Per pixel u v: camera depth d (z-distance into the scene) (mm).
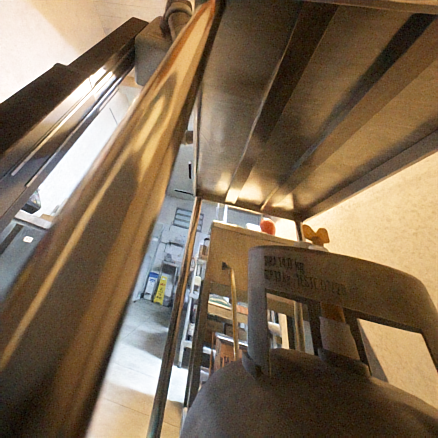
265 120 448
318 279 201
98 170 72
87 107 580
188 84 120
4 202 388
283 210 890
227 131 545
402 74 305
